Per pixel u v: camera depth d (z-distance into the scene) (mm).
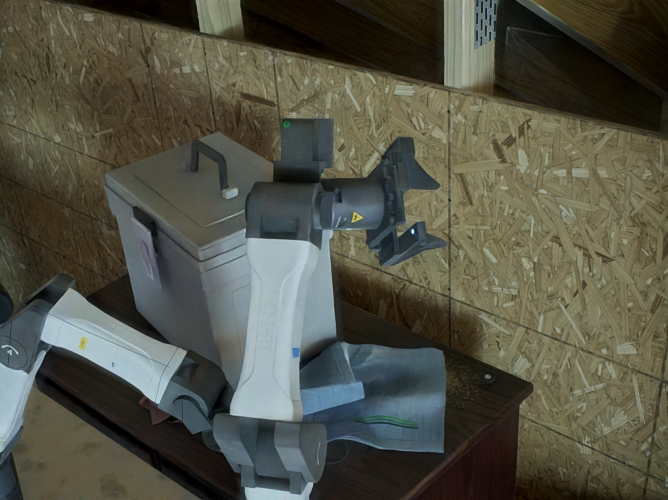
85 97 2444
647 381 1568
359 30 3212
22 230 3118
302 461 971
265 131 1984
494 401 1556
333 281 2051
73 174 2684
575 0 1725
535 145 1514
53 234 2961
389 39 3333
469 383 1600
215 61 1997
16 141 2849
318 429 1010
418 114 1660
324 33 3102
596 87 3174
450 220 1721
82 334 1256
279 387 956
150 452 1672
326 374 1649
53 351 1842
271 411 955
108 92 2354
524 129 1515
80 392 1728
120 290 1989
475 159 1615
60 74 2481
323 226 990
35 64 2552
